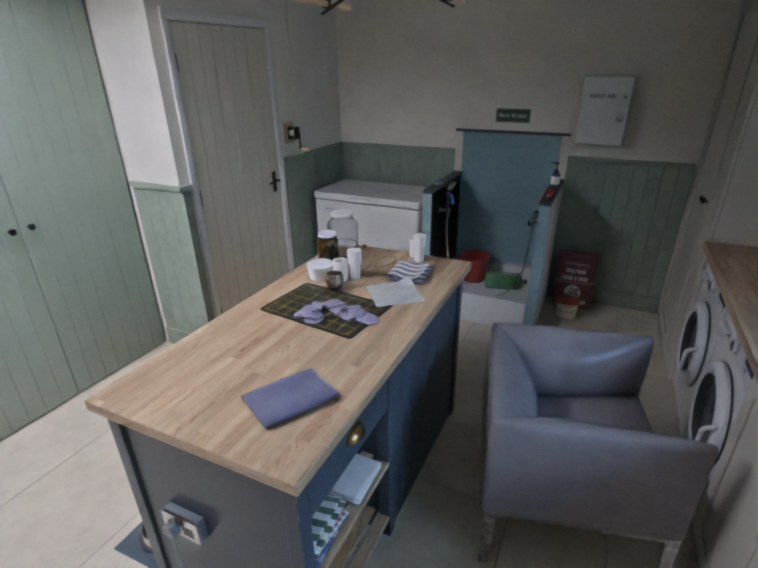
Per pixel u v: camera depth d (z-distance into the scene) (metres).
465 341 3.362
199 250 2.948
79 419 2.646
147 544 1.908
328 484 1.327
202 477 1.343
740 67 2.611
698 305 2.434
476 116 3.705
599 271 3.774
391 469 1.827
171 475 1.418
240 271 3.353
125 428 1.422
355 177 4.361
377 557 1.892
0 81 2.201
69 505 2.125
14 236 2.372
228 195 3.112
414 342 1.709
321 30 3.714
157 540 1.636
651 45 3.065
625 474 1.526
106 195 2.778
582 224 3.683
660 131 3.233
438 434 2.505
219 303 3.197
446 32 3.552
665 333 3.279
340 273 2.049
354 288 2.049
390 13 3.666
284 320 1.797
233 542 1.423
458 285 2.305
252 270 3.471
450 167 3.945
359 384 1.434
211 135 2.889
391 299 1.948
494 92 3.580
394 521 1.993
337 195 3.804
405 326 1.749
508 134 3.650
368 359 1.555
